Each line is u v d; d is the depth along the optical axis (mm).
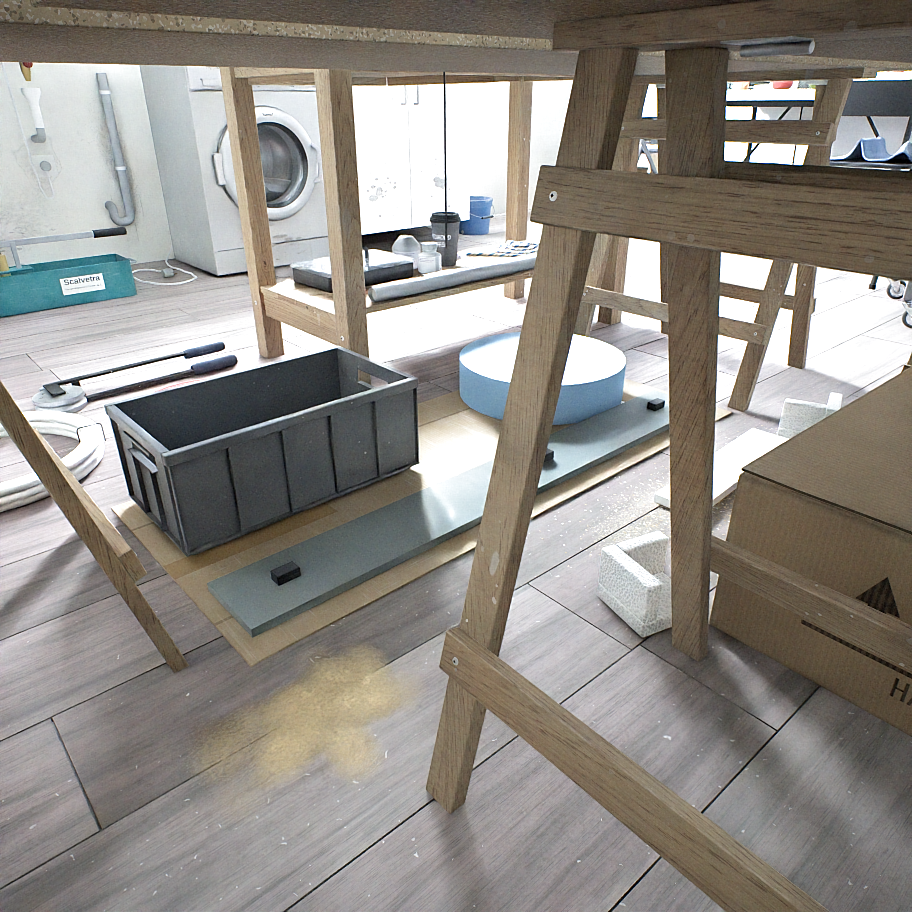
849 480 871
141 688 919
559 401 1612
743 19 458
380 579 1116
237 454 1159
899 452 938
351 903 670
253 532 1240
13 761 818
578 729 595
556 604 1065
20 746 837
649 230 504
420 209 3593
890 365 2003
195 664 957
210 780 793
